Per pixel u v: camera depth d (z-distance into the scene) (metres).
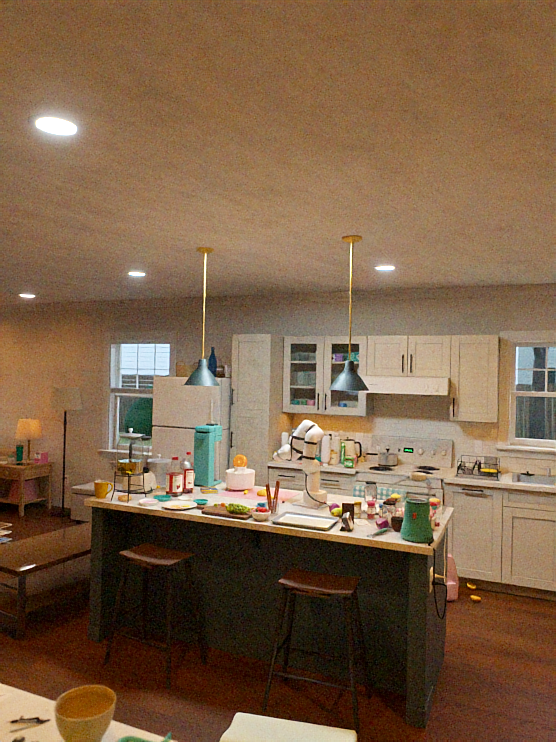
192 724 2.832
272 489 4.130
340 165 2.288
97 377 7.056
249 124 1.928
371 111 1.814
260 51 1.489
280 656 3.430
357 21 1.354
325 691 3.153
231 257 4.167
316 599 3.345
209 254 4.077
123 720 2.852
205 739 2.719
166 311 6.664
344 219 3.082
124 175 2.461
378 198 2.703
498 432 5.177
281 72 1.591
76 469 7.164
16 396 7.598
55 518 6.666
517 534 4.560
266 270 4.663
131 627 3.871
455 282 5.050
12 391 7.628
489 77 1.593
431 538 2.908
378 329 5.653
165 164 2.319
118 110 1.846
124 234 3.532
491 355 4.940
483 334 5.259
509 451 5.139
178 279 5.219
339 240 3.566
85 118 1.910
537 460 5.053
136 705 2.982
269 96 1.730
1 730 1.595
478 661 3.523
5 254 4.239
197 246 3.825
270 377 5.452
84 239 3.692
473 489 4.692
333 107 1.792
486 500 4.658
